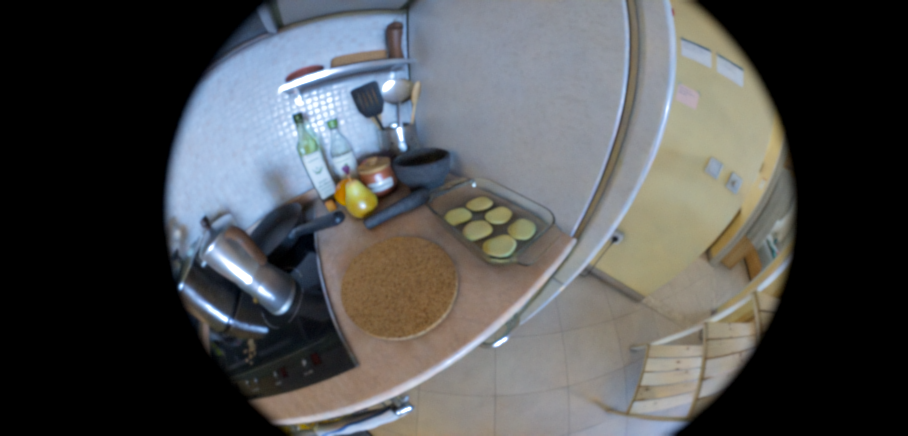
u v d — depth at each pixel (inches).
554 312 35.85
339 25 6.07
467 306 8.03
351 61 8.76
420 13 8.79
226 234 2.16
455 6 6.72
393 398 5.85
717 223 12.74
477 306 8.04
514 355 27.75
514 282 9.17
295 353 3.37
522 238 11.30
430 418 13.52
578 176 9.98
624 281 36.00
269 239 9.76
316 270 8.54
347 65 8.60
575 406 13.95
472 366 25.78
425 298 7.95
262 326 3.38
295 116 8.45
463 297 8.46
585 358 24.30
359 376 3.99
